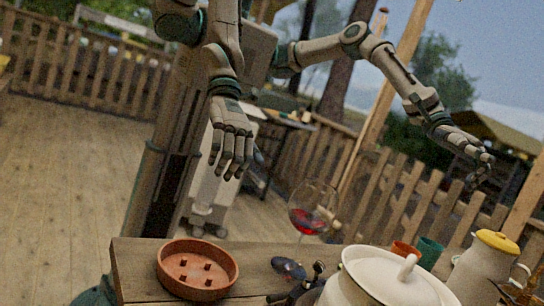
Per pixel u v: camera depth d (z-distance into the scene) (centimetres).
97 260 172.2
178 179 132.0
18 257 154.1
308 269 83.5
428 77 3241.2
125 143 350.1
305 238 280.6
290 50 117.1
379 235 346.6
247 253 80.9
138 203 127.5
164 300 57.7
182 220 240.6
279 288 72.1
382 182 253.5
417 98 72.1
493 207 690.4
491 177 723.9
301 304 57.3
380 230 361.9
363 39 99.8
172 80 121.0
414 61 3357.0
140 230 130.9
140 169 128.2
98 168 273.8
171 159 127.3
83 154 289.1
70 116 371.1
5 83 246.1
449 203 208.1
